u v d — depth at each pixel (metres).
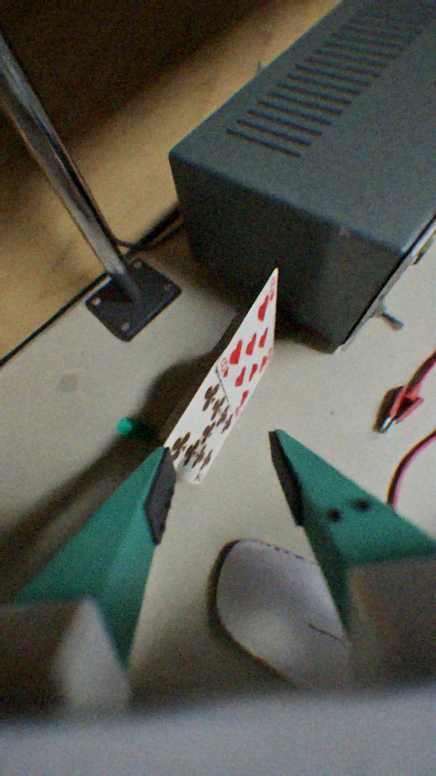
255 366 0.178
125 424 0.191
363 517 0.050
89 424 0.211
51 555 0.181
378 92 0.160
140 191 0.237
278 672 0.133
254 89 0.176
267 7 0.221
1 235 0.184
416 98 0.154
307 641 0.132
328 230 0.134
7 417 0.221
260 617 0.141
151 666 0.154
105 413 0.212
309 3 0.246
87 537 0.058
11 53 0.106
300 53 0.185
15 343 0.238
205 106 0.233
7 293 0.209
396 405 0.181
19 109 0.116
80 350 0.236
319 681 0.128
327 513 0.053
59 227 0.207
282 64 0.182
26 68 0.147
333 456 0.182
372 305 0.150
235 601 0.149
